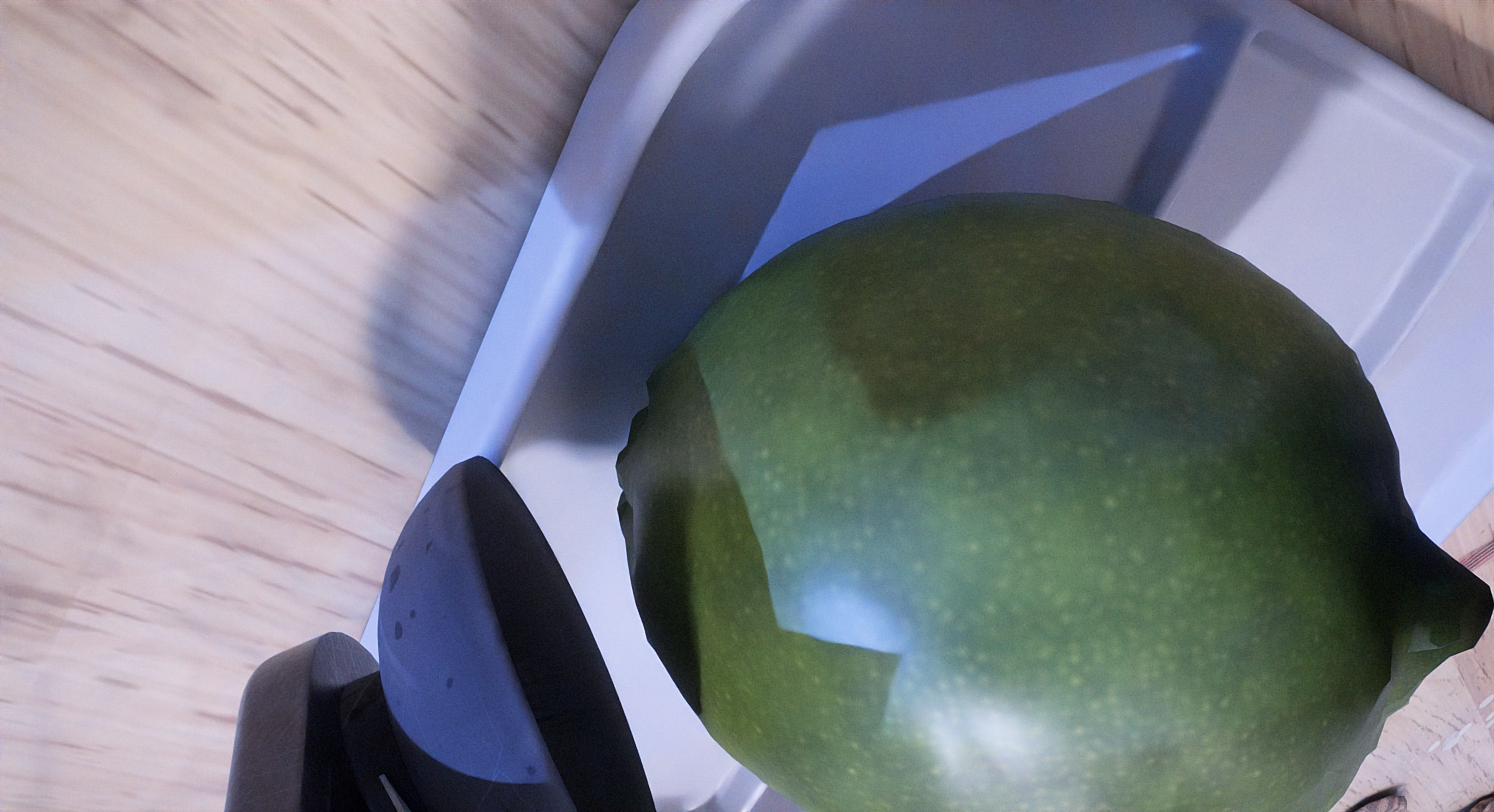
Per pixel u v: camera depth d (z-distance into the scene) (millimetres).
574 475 124
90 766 124
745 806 174
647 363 118
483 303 109
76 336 94
